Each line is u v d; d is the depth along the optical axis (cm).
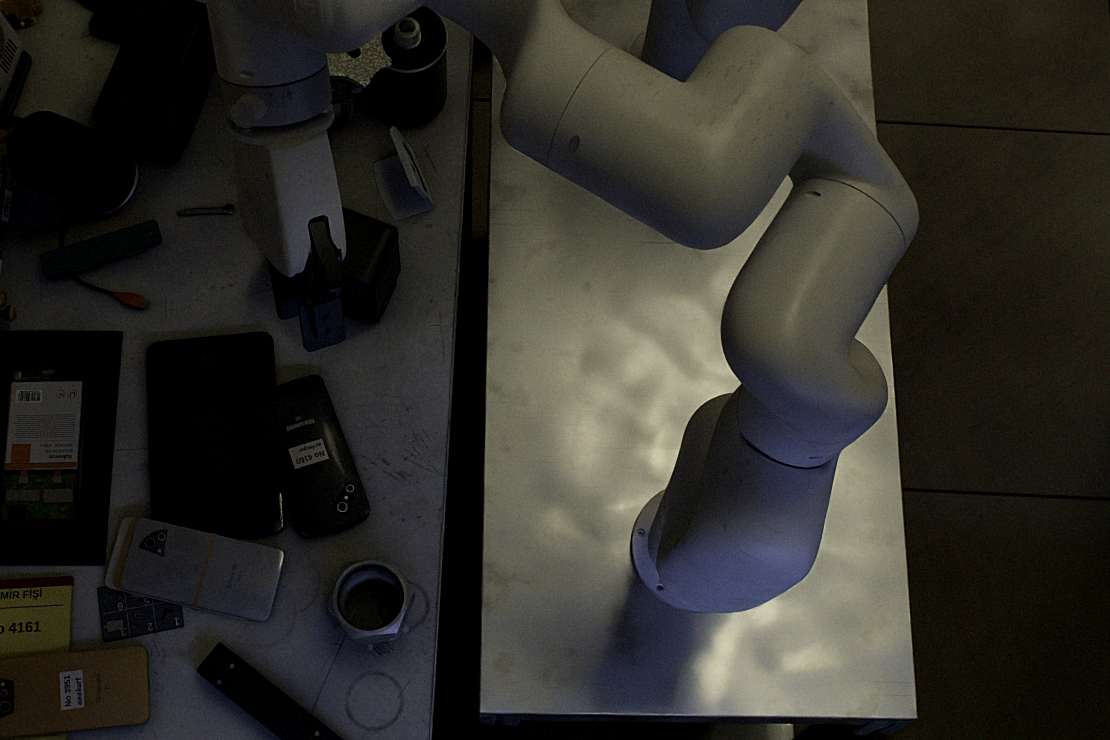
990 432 241.4
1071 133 259.3
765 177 97.0
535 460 160.0
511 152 171.3
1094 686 229.1
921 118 259.0
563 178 170.5
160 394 158.5
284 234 112.1
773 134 97.0
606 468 160.0
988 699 227.9
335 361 161.3
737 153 95.7
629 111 96.3
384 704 150.1
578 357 163.8
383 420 159.4
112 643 151.0
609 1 178.1
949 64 262.5
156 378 159.0
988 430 241.5
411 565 154.6
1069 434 241.8
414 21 158.8
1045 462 240.2
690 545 119.2
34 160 154.4
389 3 101.5
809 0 179.1
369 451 158.3
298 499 154.6
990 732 226.4
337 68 156.3
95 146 156.9
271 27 104.1
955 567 234.2
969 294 248.8
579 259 167.5
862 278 102.6
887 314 166.7
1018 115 259.9
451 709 224.6
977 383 244.0
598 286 166.5
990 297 248.8
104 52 172.1
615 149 96.6
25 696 147.5
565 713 151.8
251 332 161.1
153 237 162.9
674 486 130.9
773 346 100.0
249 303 163.1
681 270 167.5
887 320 166.5
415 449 158.6
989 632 231.2
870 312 166.7
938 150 257.1
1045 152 257.7
